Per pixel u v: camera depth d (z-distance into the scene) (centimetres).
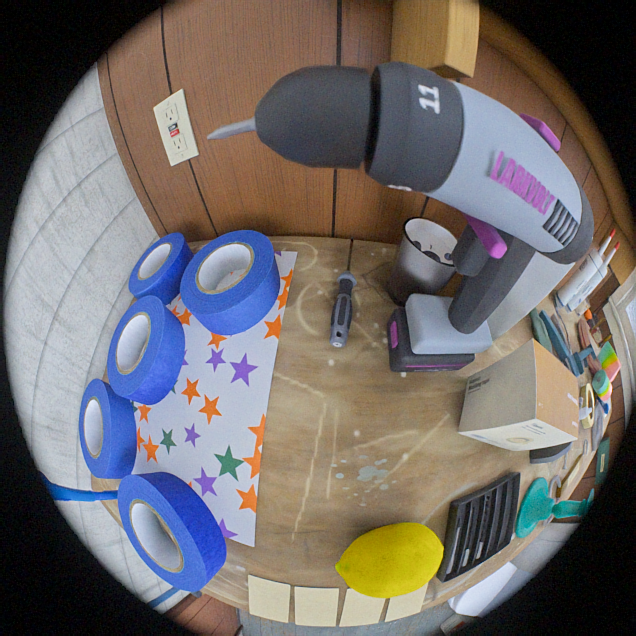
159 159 17.9
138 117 9.8
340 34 7.0
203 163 20.8
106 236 17.1
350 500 12.7
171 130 14.2
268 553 8.9
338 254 29.0
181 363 19.0
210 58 7.4
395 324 18.4
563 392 6.0
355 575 5.3
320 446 15.7
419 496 12.1
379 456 15.0
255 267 20.7
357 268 27.5
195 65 7.4
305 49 8.9
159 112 11.0
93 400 10.1
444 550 7.1
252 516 11.1
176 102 10.9
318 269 27.3
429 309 15.5
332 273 26.9
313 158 5.3
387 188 24.1
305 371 19.8
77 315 12.0
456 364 16.6
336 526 11.1
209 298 18.5
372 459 14.9
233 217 30.1
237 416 16.7
